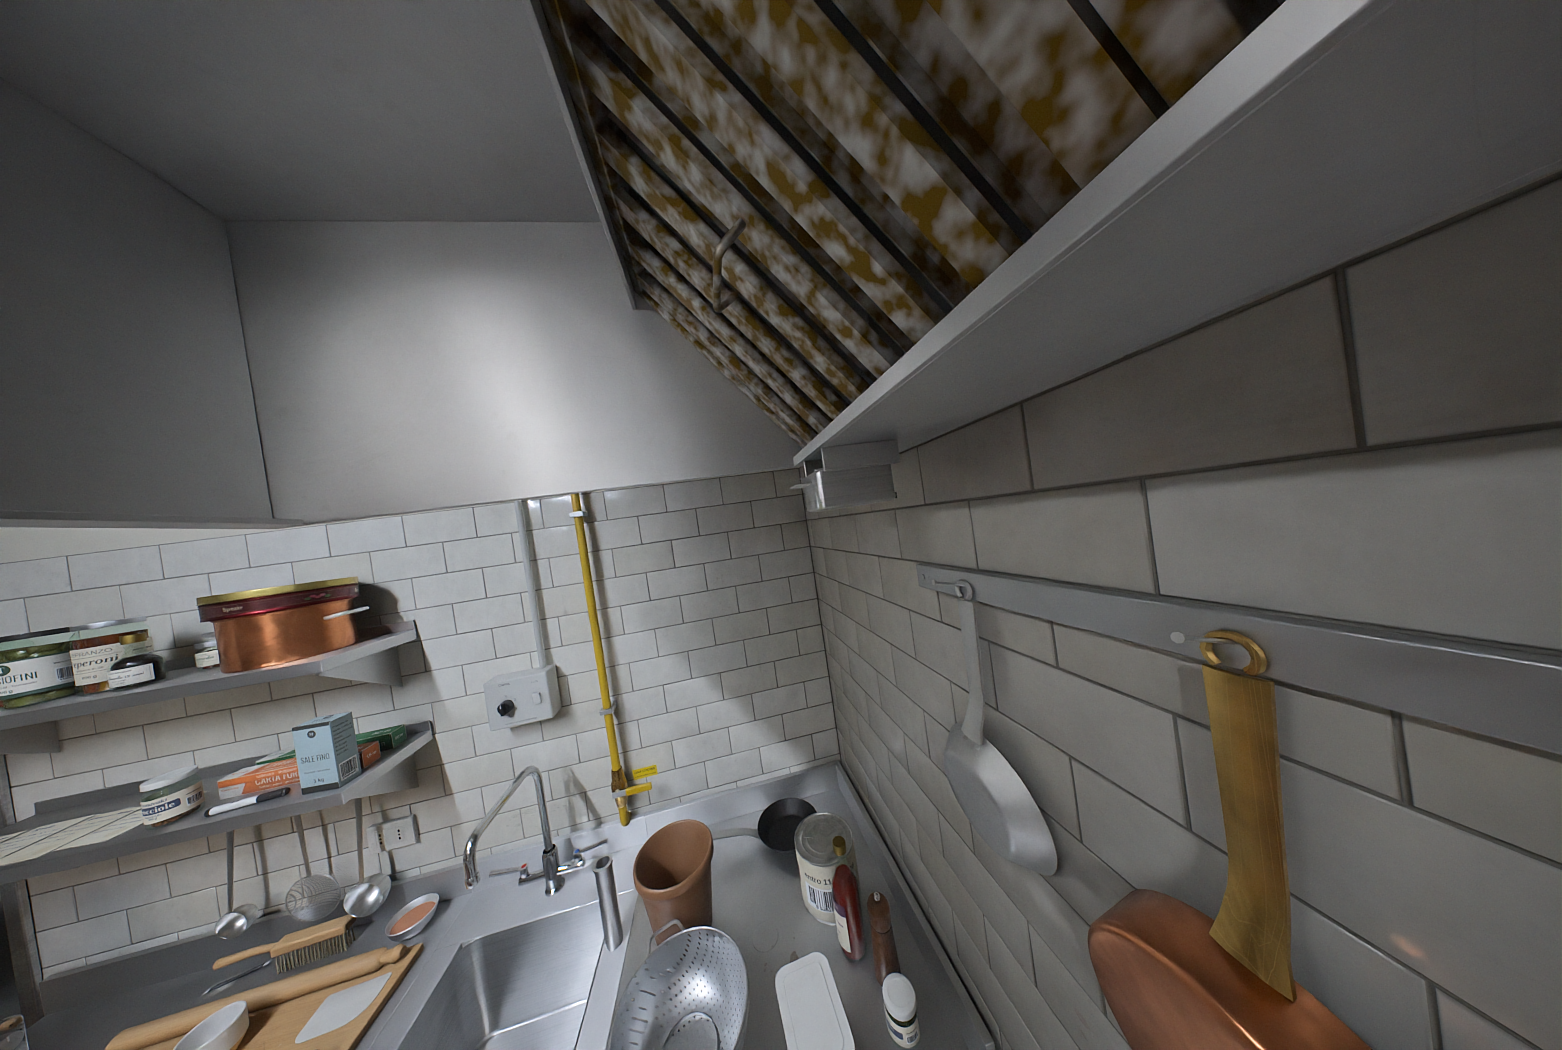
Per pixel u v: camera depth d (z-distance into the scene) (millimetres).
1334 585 206
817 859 886
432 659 1111
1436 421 171
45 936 947
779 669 1300
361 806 1015
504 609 1147
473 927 987
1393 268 176
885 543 740
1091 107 133
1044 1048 496
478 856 1124
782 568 1308
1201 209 131
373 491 507
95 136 379
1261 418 224
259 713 1033
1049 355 259
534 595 1136
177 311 423
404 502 514
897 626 742
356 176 452
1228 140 104
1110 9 114
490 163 460
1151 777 315
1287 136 106
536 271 548
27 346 323
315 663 830
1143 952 267
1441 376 169
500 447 536
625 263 510
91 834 811
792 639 1310
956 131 179
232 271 482
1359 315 187
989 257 194
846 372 371
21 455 313
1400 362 178
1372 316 183
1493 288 155
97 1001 938
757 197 290
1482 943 179
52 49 318
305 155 423
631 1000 780
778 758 1295
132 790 972
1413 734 189
